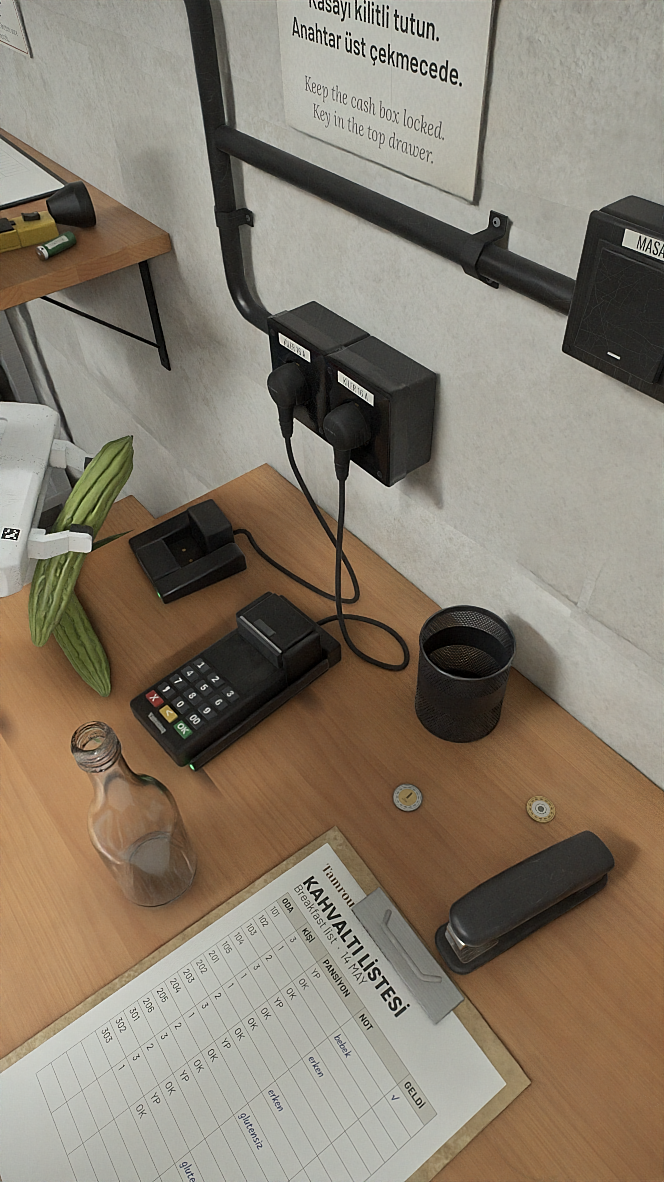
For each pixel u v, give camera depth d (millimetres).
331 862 624
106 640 793
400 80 508
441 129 501
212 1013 554
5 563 572
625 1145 499
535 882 556
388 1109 512
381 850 634
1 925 605
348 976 567
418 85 498
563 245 480
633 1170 490
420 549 794
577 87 422
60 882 626
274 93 626
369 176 585
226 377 961
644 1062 529
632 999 555
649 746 655
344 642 781
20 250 864
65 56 881
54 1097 523
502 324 551
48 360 1608
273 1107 515
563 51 419
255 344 859
